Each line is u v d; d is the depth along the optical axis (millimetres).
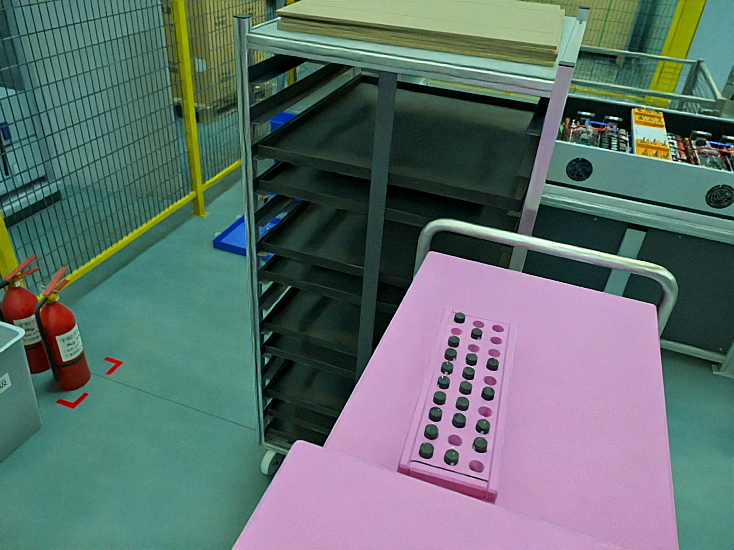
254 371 1871
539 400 870
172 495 2036
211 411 2363
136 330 2745
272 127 4081
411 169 1455
